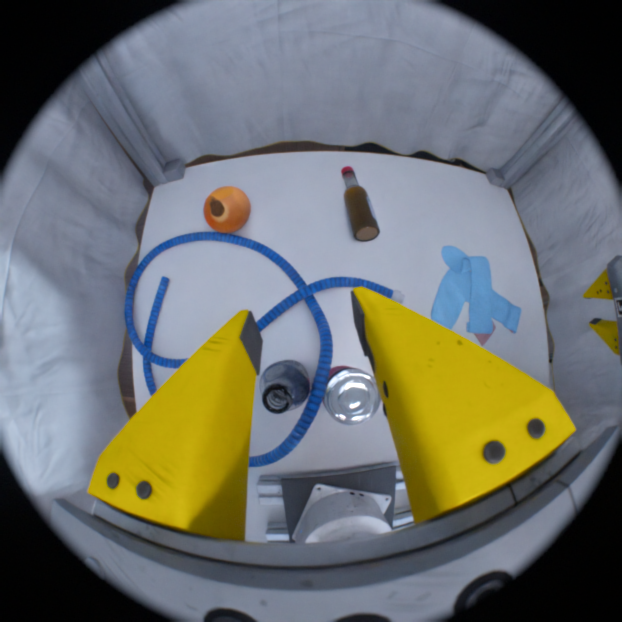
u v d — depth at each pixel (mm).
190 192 438
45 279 182
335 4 126
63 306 218
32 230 151
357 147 955
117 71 152
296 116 390
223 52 204
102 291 319
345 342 392
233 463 52
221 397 58
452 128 372
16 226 118
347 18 152
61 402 205
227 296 401
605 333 135
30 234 149
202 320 392
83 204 237
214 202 350
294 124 413
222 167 450
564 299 357
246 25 162
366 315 76
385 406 64
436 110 333
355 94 322
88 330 277
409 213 439
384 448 362
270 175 447
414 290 411
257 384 377
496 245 437
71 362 240
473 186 465
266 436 362
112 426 297
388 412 61
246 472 58
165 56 175
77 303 248
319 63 257
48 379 187
